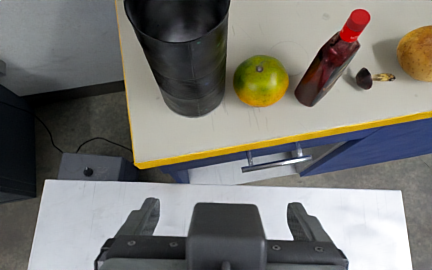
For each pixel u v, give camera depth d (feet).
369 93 1.575
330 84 1.349
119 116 4.697
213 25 1.271
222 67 1.232
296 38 1.669
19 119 4.283
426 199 4.322
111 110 4.725
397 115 1.542
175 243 0.496
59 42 3.486
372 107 1.553
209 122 1.535
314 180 4.405
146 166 1.553
